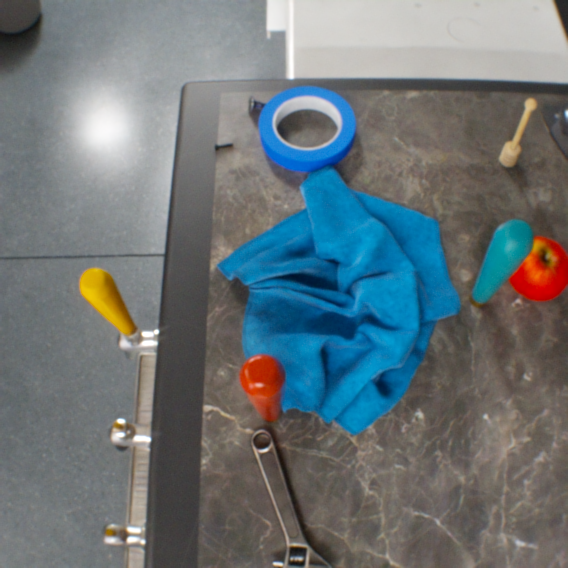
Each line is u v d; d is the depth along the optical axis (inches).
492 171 29.09
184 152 30.26
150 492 24.00
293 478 23.86
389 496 23.42
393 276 25.82
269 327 26.14
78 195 78.01
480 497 23.21
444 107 30.70
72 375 68.53
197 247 28.14
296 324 26.29
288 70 41.77
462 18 43.22
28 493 63.32
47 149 81.23
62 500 62.97
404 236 27.62
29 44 89.68
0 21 86.41
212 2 91.13
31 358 69.49
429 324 25.70
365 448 24.22
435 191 28.74
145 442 30.31
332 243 26.62
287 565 22.06
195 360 26.03
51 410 66.98
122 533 27.35
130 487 44.33
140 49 87.76
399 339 24.41
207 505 23.56
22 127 83.03
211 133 30.65
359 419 24.24
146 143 80.77
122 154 80.24
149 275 73.10
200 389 25.53
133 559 43.00
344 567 22.42
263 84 31.79
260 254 26.69
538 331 25.82
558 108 30.09
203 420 24.92
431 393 24.98
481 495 23.24
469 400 24.79
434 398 24.89
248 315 26.46
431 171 29.19
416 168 29.28
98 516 62.23
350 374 24.74
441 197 28.60
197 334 26.49
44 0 93.71
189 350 26.22
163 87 84.54
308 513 23.30
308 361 24.48
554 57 41.55
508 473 23.52
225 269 27.43
